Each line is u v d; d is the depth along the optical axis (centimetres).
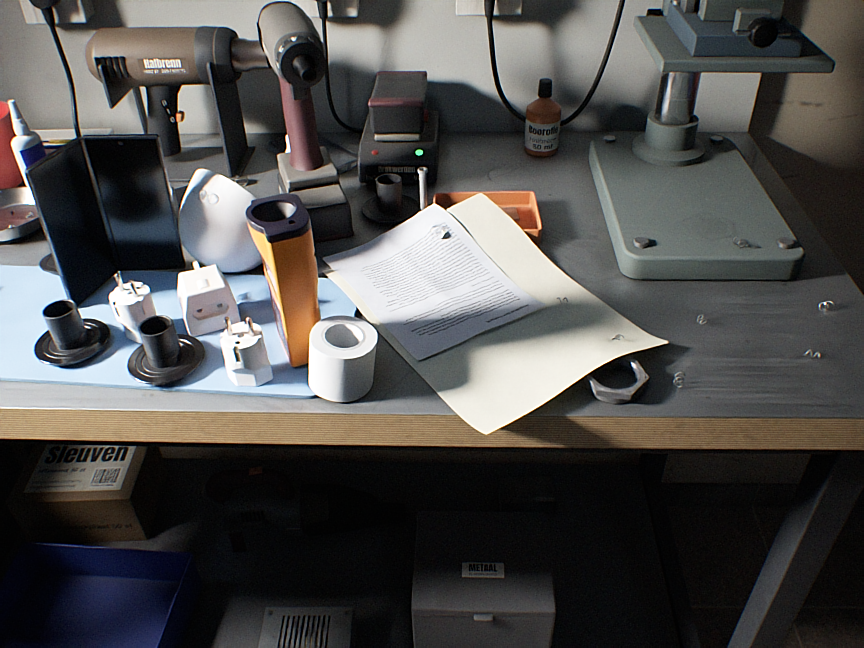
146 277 79.5
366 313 74.0
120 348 70.2
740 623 92.1
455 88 104.7
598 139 98.6
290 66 72.2
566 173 97.5
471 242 81.4
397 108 92.2
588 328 71.4
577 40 100.0
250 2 98.4
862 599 141.7
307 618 116.4
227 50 89.4
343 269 80.1
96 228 75.3
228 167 96.8
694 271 76.9
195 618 123.4
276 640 113.6
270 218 62.2
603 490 143.0
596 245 83.6
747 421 62.5
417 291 77.0
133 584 128.1
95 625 122.1
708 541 153.2
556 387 63.8
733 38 67.2
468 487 144.3
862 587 143.7
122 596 126.3
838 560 148.7
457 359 68.5
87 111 108.6
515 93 104.9
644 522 136.9
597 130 107.8
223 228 75.1
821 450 68.6
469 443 65.3
